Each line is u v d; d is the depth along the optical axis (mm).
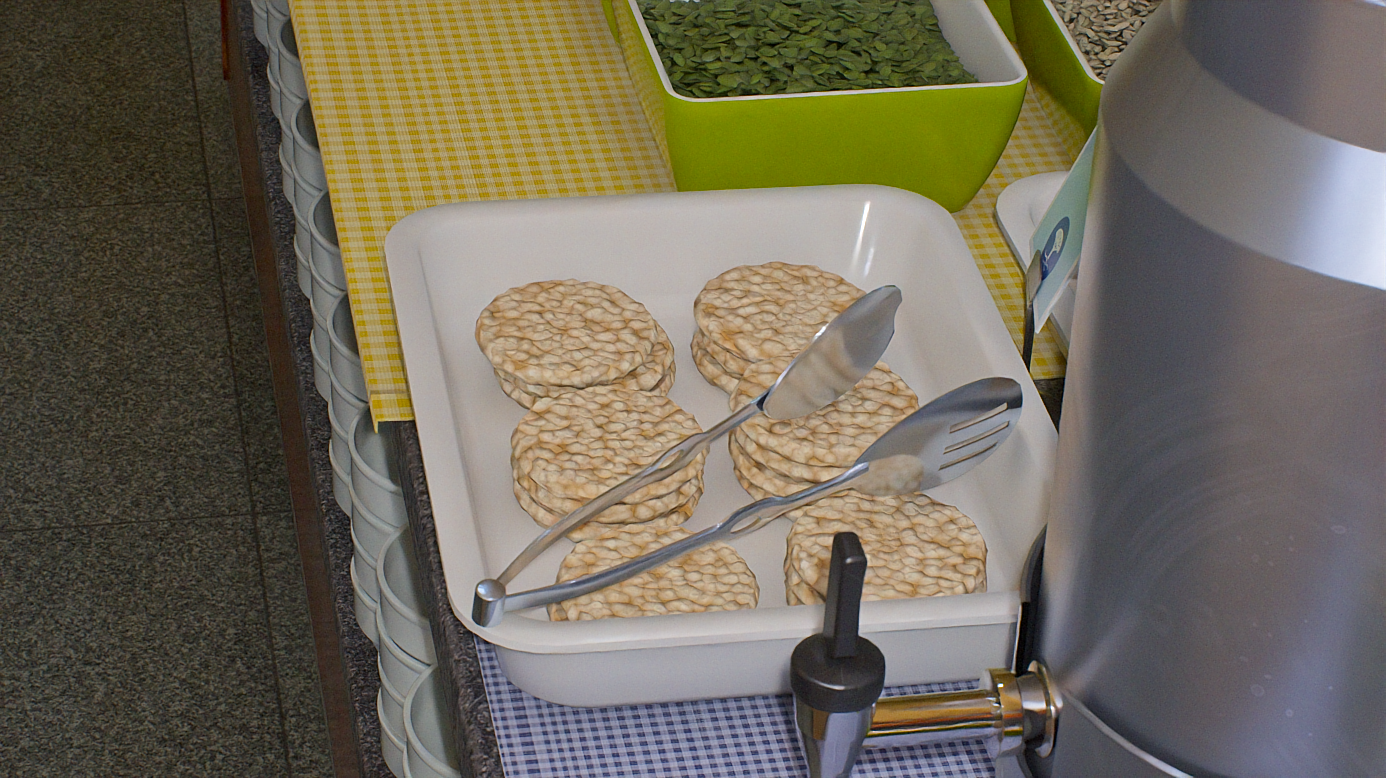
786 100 1665
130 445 3136
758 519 1389
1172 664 1038
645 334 1562
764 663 1368
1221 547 1005
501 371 1556
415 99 1835
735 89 1722
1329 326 948
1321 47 930
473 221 1609
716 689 1375
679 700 1379
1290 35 936
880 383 1516
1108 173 1008
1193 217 965
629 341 1556
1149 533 1026
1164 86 988
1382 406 955
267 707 2808
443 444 1437
